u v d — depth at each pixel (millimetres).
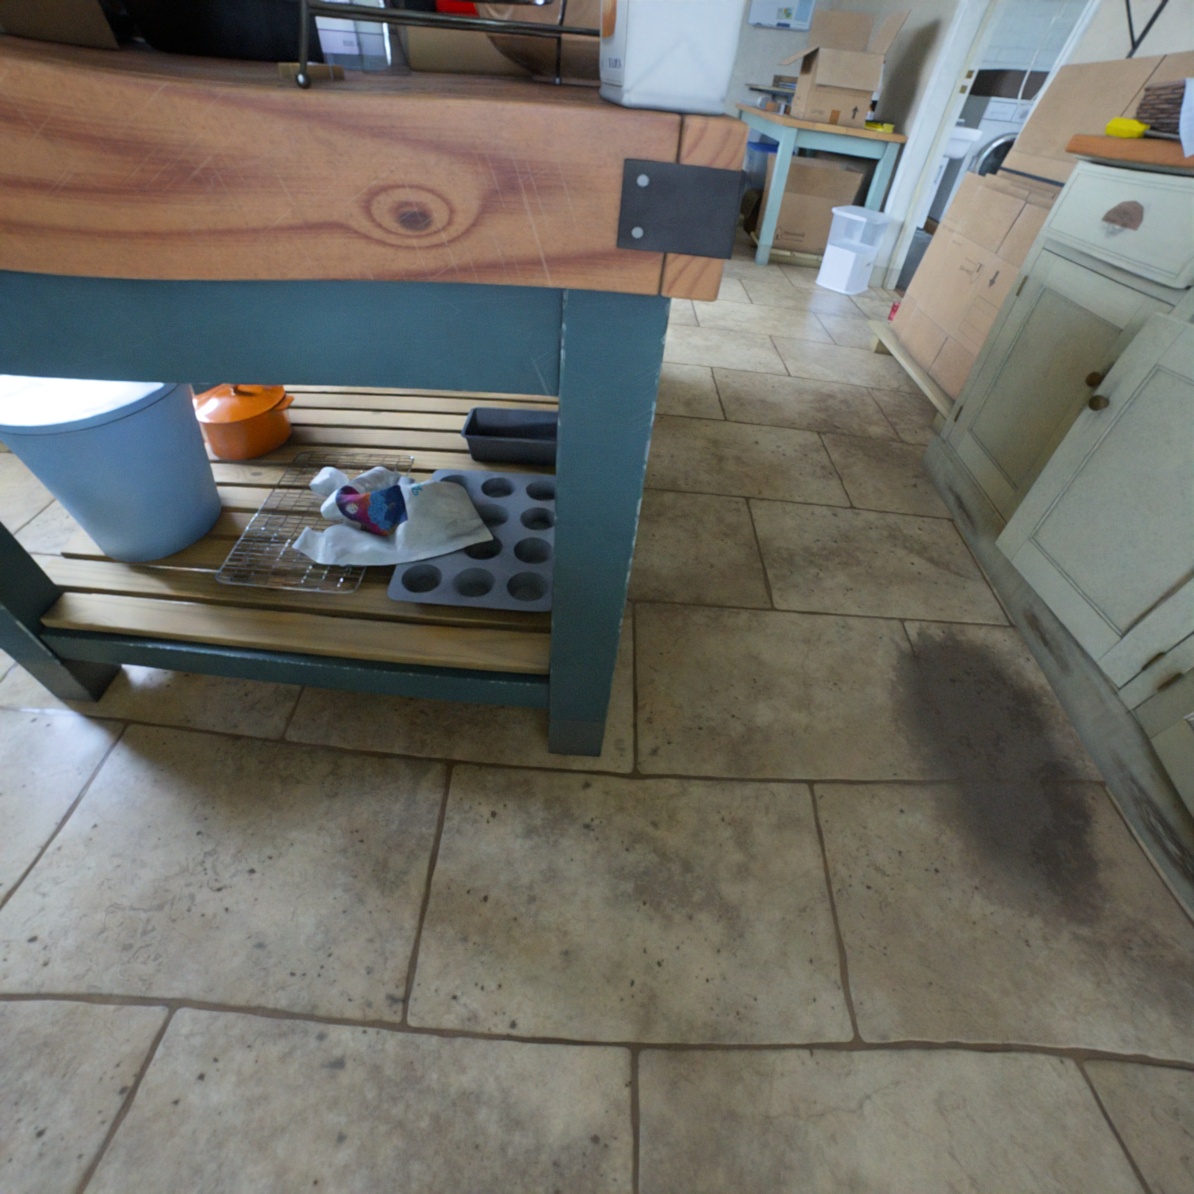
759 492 1593
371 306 484
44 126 359
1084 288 1140
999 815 955
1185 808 872
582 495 615
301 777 931
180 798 880
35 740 923
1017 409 1352
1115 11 1676
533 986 743
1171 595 918
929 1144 639
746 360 2224
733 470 1659
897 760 1030
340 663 870
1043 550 1174
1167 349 898
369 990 720
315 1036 676
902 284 3291
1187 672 895
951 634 1266
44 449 756
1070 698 1113
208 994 695
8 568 798
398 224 401
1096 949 803
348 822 886
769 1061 691
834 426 1906
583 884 850
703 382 2049
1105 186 1077
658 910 828
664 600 1283
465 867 855
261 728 988
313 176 376
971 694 1147
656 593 1295
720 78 343
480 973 749
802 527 1500
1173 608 914
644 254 414
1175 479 905
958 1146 640
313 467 1156
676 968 770
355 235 406
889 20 2626
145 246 409
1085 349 1142
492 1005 721
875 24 3193
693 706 1094
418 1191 585
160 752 932
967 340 1885
